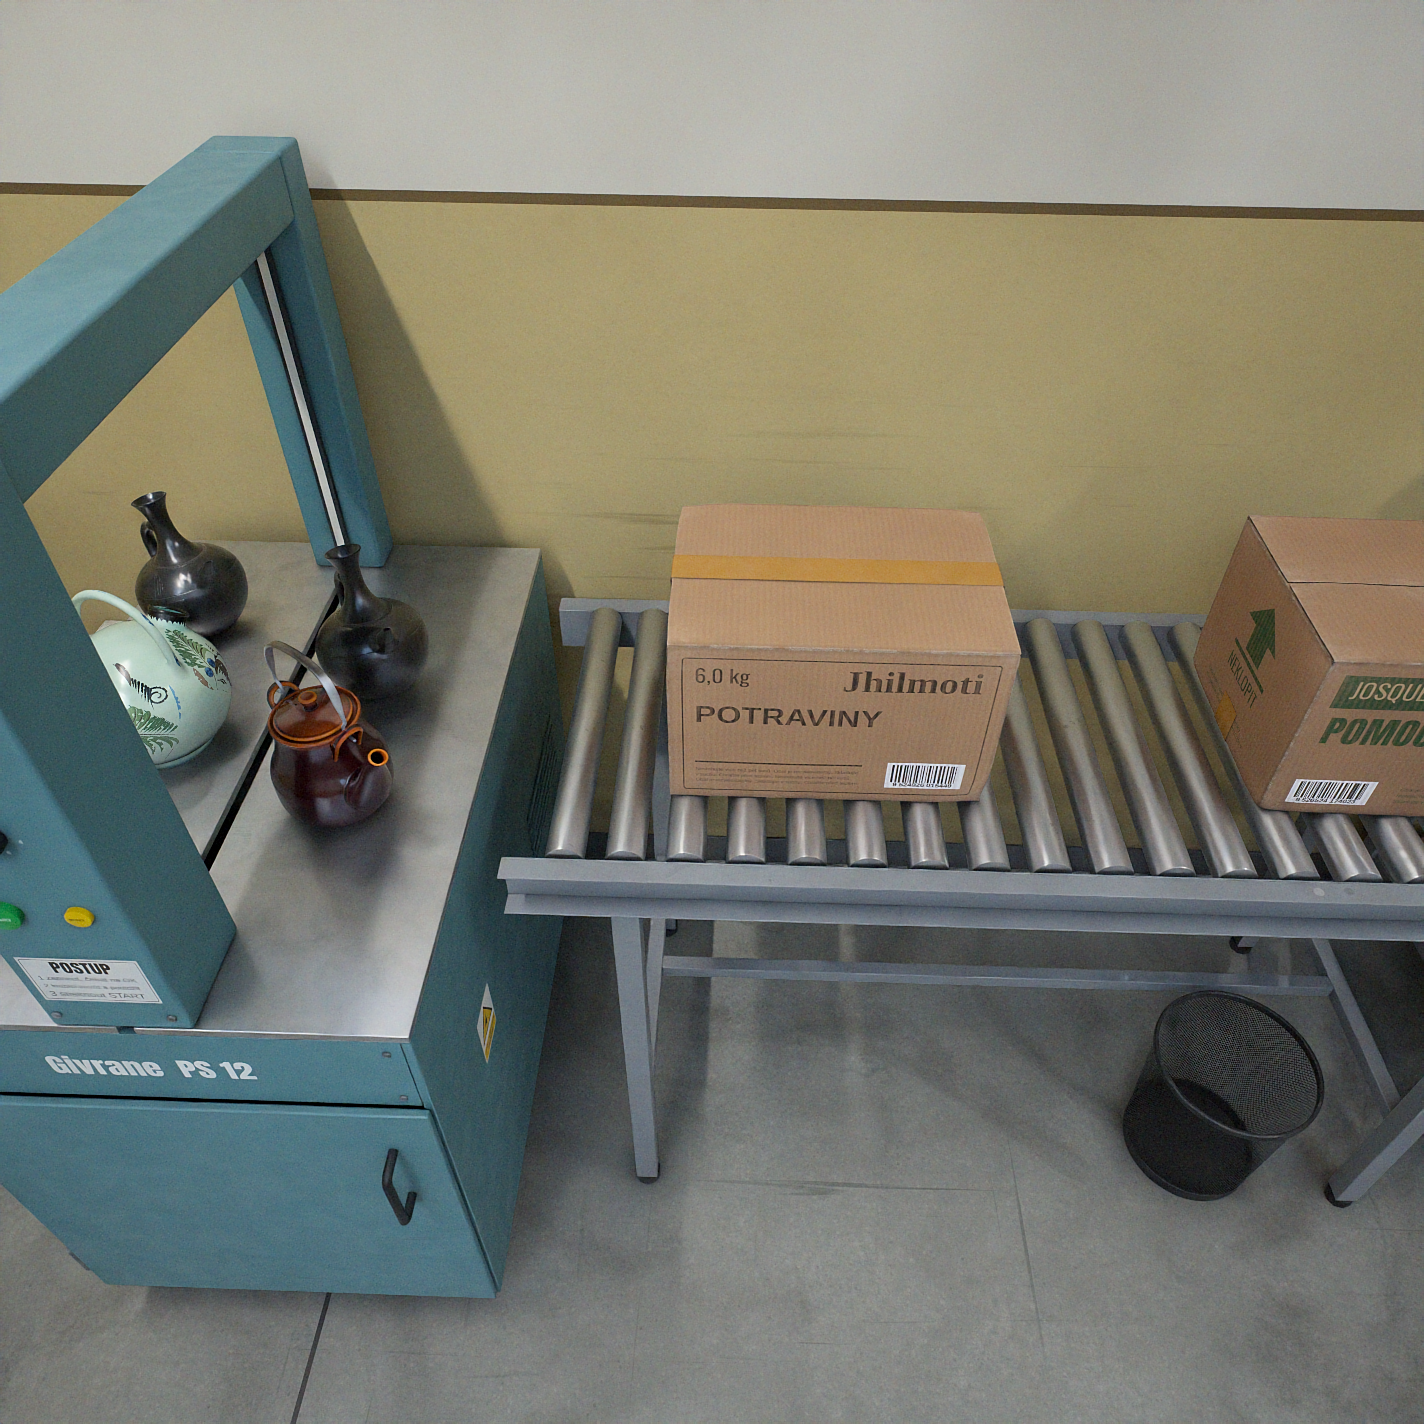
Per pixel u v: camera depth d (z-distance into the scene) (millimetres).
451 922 1267
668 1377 1635
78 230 1489
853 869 1291
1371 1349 1672
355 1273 1540
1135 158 1385
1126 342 1552
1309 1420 1601
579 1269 1748
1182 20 1281
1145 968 2183
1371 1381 1640
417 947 1191
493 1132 1528
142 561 1874
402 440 1696
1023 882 1279
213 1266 1538
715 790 1351
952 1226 1803
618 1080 1992
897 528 1366
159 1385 1621
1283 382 1586
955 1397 1619
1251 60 1307
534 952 1809
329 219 1468
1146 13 1277
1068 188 1412
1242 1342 1678
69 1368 1636
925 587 1273
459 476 1738
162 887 1042
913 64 1321
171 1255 1513
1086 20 1284
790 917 1322
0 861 927
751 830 1320
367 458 1633
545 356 1594
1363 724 1242
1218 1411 1608
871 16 1288
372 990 1150
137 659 1294
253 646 1574
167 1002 1076
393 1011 1131
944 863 1292
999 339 1555
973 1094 1978
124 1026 1129
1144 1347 1671
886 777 1326
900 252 1475
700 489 1741
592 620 1636
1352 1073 2016
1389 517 1737
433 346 1588
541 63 1332
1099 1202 1835
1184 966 2187
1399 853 1312
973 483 1718
